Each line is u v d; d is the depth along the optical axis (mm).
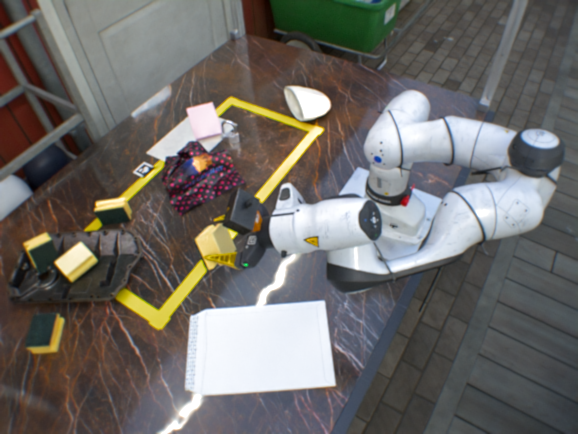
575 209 2198
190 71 1863
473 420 1563
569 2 3847
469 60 3178
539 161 733
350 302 1105
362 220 653
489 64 3135
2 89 1678
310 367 999
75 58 1911
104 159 1513
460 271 1995
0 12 1537
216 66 1878
